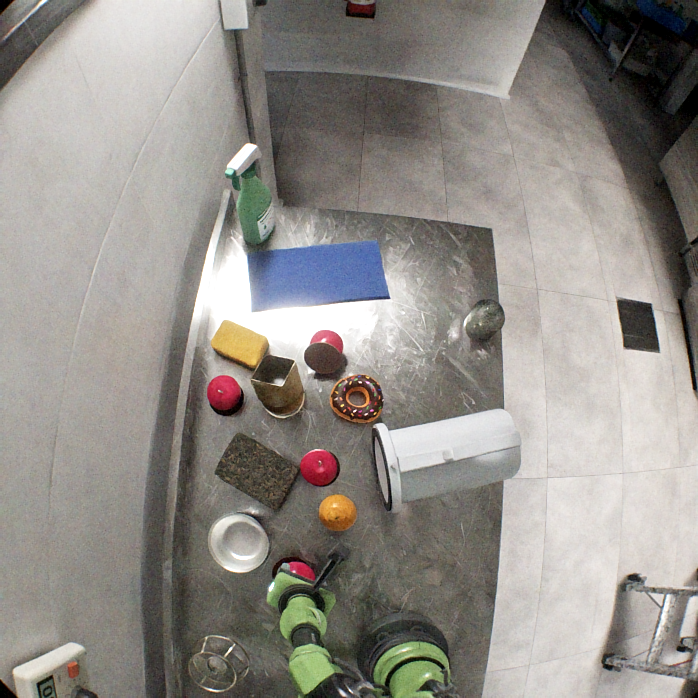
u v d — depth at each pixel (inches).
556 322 76.29
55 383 16.90
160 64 21.63
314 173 83.34
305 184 82.25
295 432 33.05
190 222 34.26
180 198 31.01
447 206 82.88
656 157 98.81
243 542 29.90
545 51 111.80
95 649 17.13
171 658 24.00
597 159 93.68
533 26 73.99
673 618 57.05
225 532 29.99
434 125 90.96
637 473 67.56
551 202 86.16
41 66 10.91
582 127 97.81
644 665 44.82
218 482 31.30
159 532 30.45
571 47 116.54
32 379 14.96
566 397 71.59
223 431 32.63
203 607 27.80
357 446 33.04
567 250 82.12
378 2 74.53
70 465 18.10
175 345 34.08
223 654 26.53
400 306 37.09
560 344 74.88
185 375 31.45
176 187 29.75
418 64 92.02
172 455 29.42
